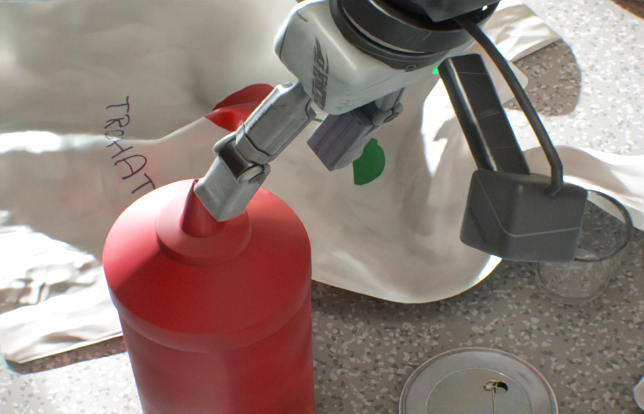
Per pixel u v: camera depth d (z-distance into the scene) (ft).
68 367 2.746
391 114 1.875
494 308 2.804
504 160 1.500
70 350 2.765
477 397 2.687
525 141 3.012
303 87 1.680
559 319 2.790
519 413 2.670
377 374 2.732
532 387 2.695
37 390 2.721
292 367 2.302
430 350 2.758
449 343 2.765
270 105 1.719
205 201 1.884
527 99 1.456
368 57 1.591
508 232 1.452
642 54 3.130
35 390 2.721
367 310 2.805
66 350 2.765
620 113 3.047
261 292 2.110
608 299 2.812
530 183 1.452
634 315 2.793
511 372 2.712
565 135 3.019
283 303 2.122
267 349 2.193
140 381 2.354
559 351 2.754
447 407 2.677
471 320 2.791
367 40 1.579
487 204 1.478
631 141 3.009
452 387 2.698
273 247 2.132
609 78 3.096
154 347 2.181
